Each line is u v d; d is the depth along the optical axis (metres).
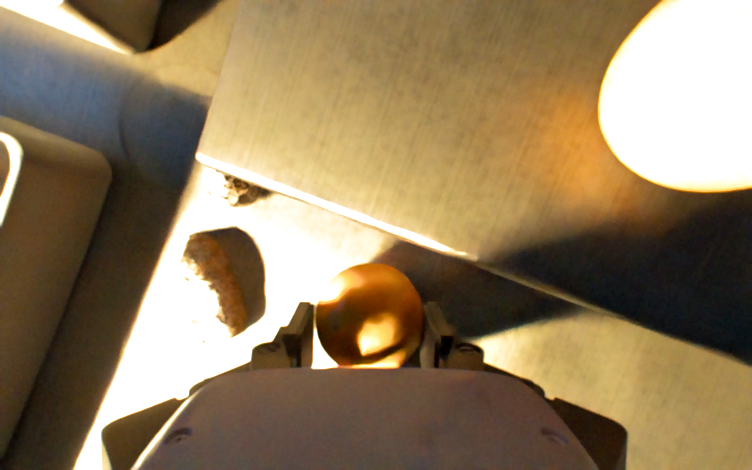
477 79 0.142
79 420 0.234
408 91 0.144
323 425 0.092
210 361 0.226
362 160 0.147
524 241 0.142
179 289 0.204
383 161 0.146
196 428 0.095
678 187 0.111
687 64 0.094
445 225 0.145
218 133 0.152
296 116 0.149
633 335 0.203
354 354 0.168
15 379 0.218
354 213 0.148
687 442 0.203
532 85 0.140
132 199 0.227
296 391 0.108
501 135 0.142
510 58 0.141
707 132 0.095
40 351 0.225
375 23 0.145
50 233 0.202
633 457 0.206
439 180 0.144
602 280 0.140
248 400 0.105
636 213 0.138
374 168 0.147
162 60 0.222
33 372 0.227
